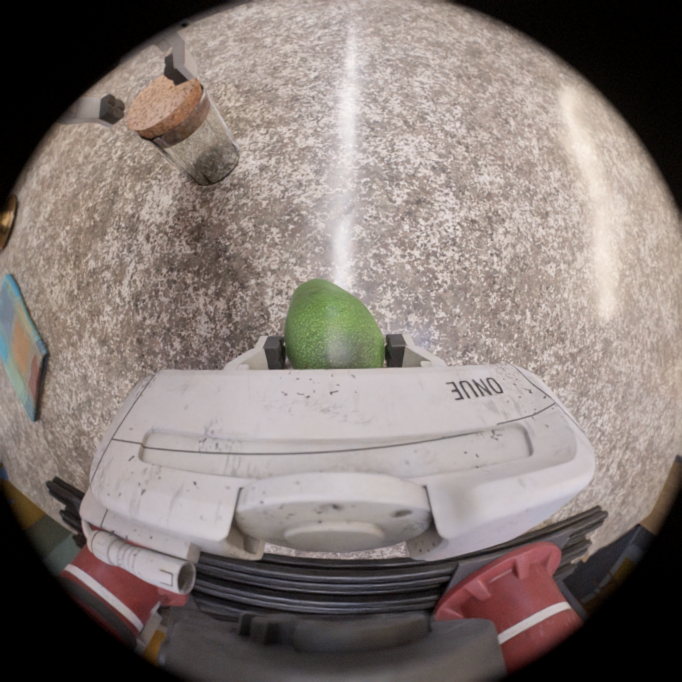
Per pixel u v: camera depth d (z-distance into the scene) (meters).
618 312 0.203
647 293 0.198
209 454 0.072
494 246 0.198
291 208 0.196
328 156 0.189
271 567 0.218
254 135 0.185
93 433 0.226
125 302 0.206
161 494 0.054
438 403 0.088
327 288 0.159
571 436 0.061
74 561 0.134
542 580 0.165
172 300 0.206
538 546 0.195
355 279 0.204
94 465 0.057
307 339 0.135
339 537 0.058
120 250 0.198
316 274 0.203
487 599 0.179
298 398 0.091
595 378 0.214
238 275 0.203
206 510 0.053
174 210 0.194
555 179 0.185
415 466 0.069
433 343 0.210
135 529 0.053
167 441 0.074
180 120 0.104
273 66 0.170
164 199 0.193
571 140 0.175
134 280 0.203
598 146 0.172
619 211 0.185
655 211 0.178
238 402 0.089
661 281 0.194
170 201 0.193
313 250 0.201
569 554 0.220
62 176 0.179
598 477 0.233
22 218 0.184
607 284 0.199
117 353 0.212
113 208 0.192
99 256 0.199
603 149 0.172
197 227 0.197
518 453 0.068
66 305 0.205
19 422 0.232
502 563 0.194
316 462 0.071
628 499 0.246
